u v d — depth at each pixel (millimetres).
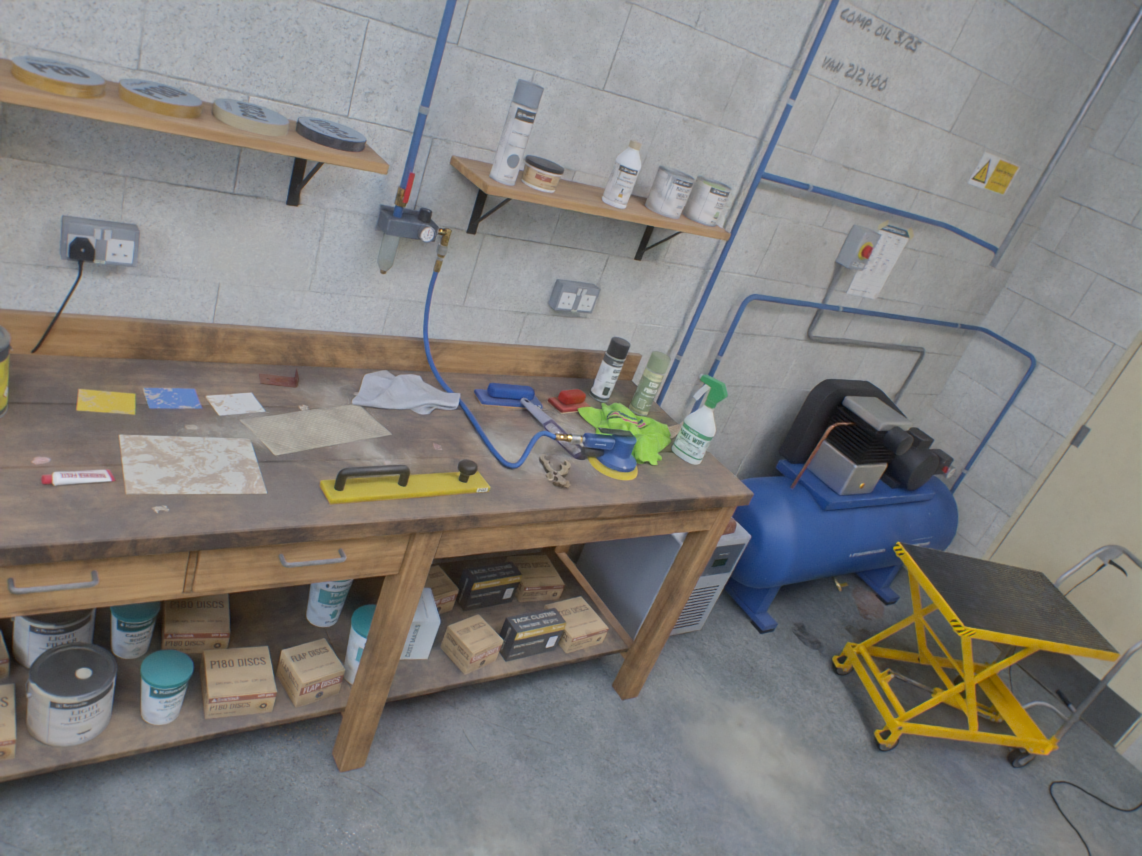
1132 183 3531
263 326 2134
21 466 1552
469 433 2228
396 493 1856
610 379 2652
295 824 2072
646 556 2994
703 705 2951
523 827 2285
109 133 1736
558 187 2248
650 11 2217
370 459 1969
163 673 1925
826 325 3405
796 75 2596
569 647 2662
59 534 1442
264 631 2331
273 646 2297
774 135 2620
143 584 1590
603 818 2399
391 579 1975
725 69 2446
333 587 2333
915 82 2884
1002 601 2989
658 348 2967
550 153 2303
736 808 2597
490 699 2642
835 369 3618
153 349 1999
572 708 2727
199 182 1881
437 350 2431
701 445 2489
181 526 1561
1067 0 3051
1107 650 2938
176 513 1586
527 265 2474
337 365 2286
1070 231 3729
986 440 3981
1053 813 3083
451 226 2272
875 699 3114
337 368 2289
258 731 2262
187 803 2024
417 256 2271
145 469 1657
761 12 2398
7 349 1599
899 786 2931
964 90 3038
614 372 2642
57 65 1562
